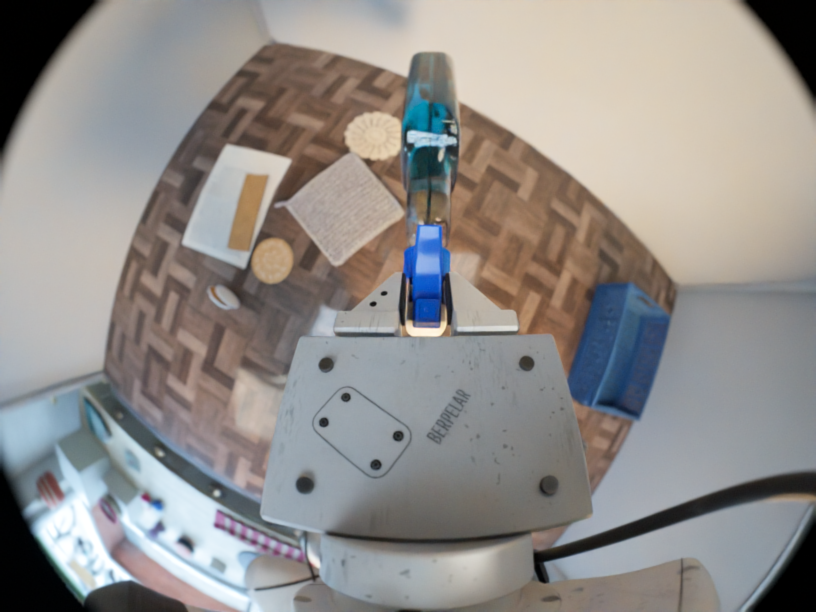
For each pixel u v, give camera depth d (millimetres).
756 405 295
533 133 578
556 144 570
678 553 283
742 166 214
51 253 171
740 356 408
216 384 517
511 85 460
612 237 677
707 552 198
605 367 543
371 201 551
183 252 491
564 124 492
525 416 83
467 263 603
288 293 543
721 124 192
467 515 63
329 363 96
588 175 606
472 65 448
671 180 416
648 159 419
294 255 542
